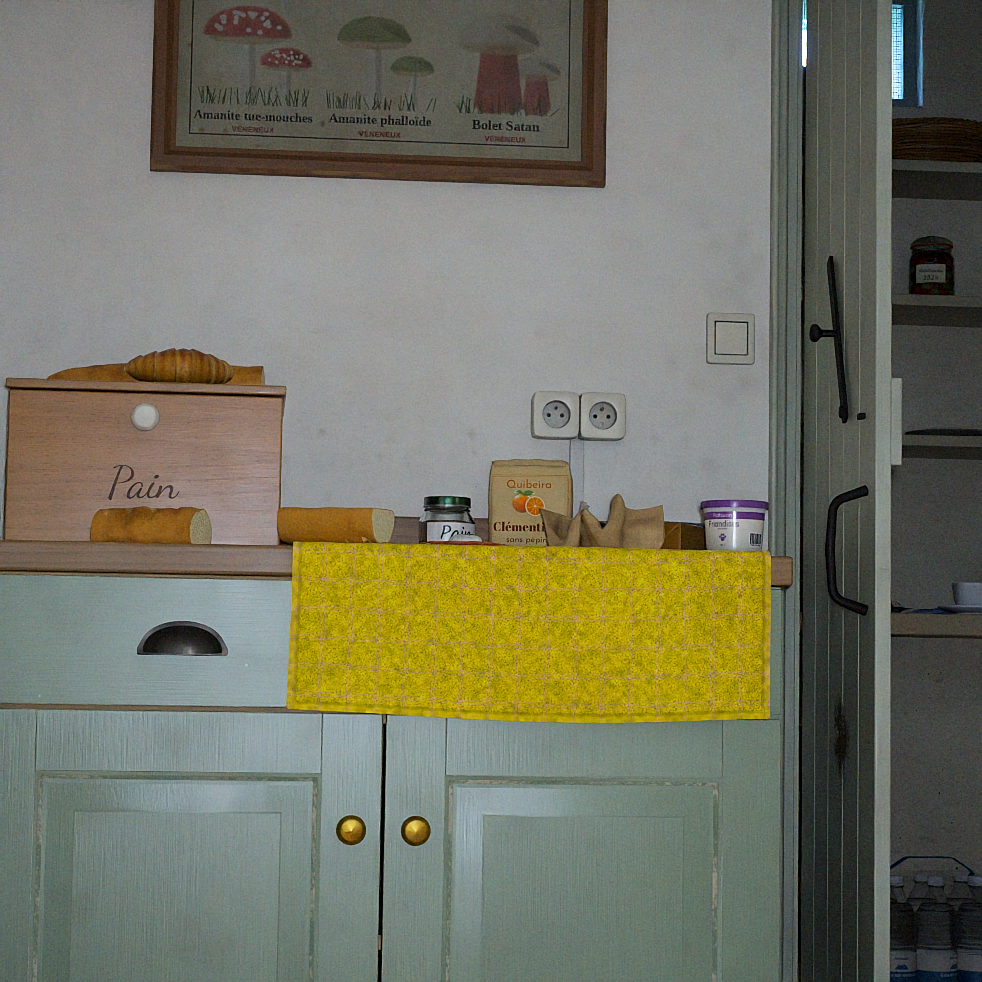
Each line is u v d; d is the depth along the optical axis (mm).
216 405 2679
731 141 3108
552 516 2707
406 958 2457
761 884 2500
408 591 2468
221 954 2439
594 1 3083
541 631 2475
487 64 3076
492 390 3049
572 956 2475
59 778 2444
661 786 2506
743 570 2508
